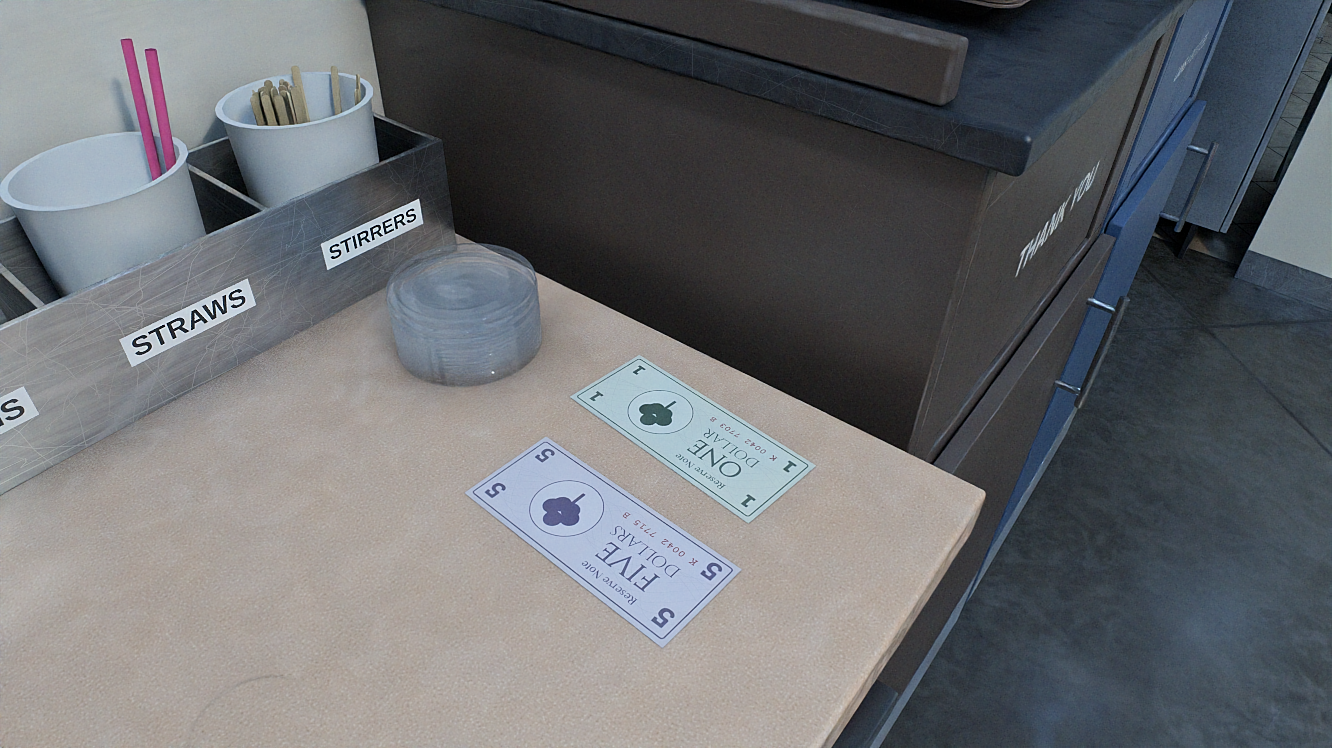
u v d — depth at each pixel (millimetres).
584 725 387
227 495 491
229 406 552
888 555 469
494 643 420
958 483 514
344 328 623
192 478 501
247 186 618
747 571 459
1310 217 2221
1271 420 1931
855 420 606
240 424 539
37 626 416
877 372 572
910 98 456
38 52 542
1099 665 1420
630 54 556
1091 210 883
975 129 437
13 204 480
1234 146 2264
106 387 513
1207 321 2247
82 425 510
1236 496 1737
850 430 549
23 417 478
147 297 512
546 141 666
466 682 403
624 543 471
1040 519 1680
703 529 481
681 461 523
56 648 407
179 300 530
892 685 1016
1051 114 447
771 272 587
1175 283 2395
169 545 461
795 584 453
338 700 393
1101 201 907
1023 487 1425
